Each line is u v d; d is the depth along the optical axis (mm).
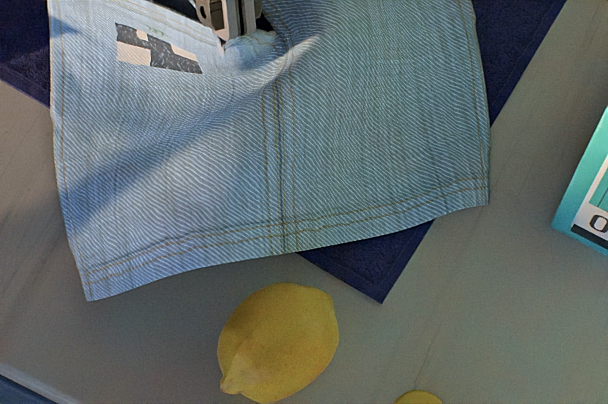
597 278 752
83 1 743
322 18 743
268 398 699
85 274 745
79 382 733
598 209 706
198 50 727
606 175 672
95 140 767
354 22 750
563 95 789
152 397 730
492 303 747
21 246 759
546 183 771
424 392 718
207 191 704
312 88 727
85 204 751
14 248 758
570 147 778
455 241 759
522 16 801
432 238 760
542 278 752
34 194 769
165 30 728
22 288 750
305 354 690
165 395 730
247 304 704
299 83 726
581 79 792
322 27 740
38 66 791
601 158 659
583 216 723
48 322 744
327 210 738
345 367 735
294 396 730
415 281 751
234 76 767
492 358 737
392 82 770
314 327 693
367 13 759
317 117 729
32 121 784
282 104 721
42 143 779
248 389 695
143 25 738
